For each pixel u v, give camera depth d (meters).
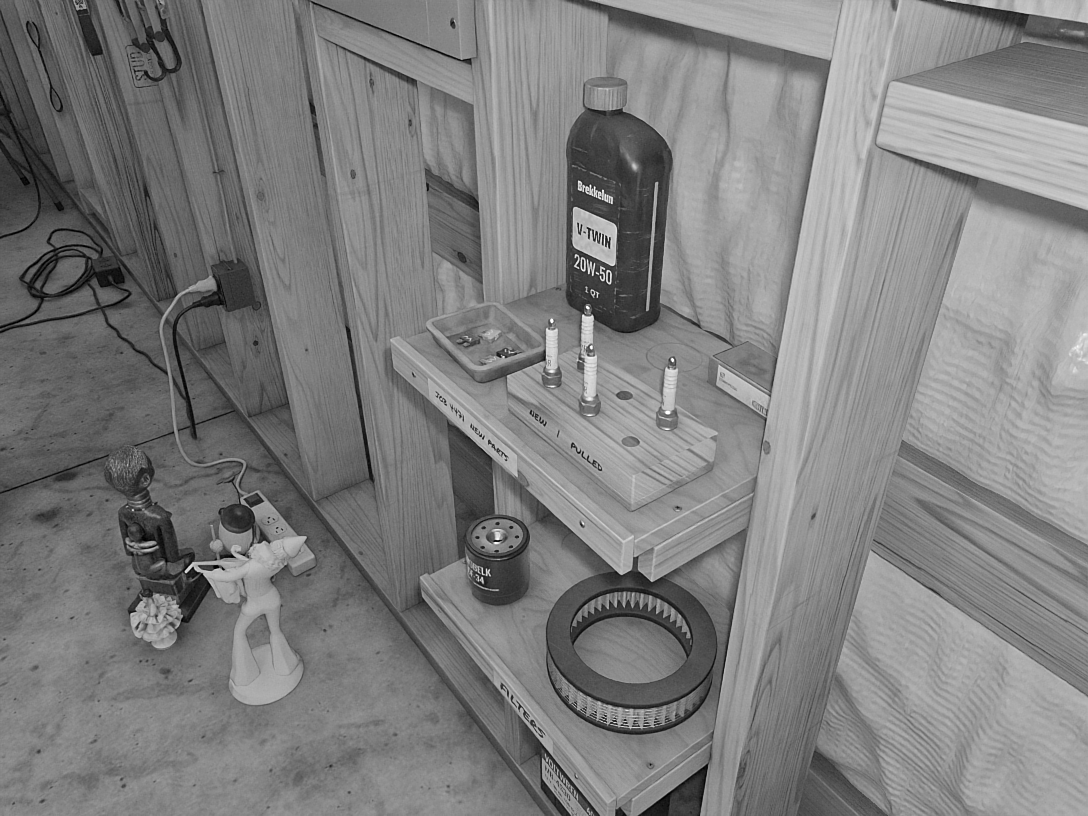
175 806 1.456
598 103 0.815
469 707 1.565
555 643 0.945
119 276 2.960
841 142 0.540
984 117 0.468
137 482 1.616
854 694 1.156
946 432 0.912
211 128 1.885
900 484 0.968
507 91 0.839
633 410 0.728
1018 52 0.545
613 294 0.883
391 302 1.370
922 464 0.947
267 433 2.217
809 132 0.895
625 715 0.918
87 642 1.735
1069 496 0.831
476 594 1.052
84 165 3.271
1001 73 0.510
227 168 1.943
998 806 1.014
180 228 2.353
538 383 0.763
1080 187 0.442
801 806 1.344
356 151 1.219
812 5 0.528
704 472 0.717
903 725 1.119
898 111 0.506
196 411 2.365
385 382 1.438
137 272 2.958
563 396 0.746
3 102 3.148
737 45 0.950
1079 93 0.476
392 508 1.582
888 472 0.769
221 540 1.855
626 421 0.716
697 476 0.713
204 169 1.916
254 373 2.221
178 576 1.764
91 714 1.602
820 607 0.823
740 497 0.719
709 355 0.868
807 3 0.530
